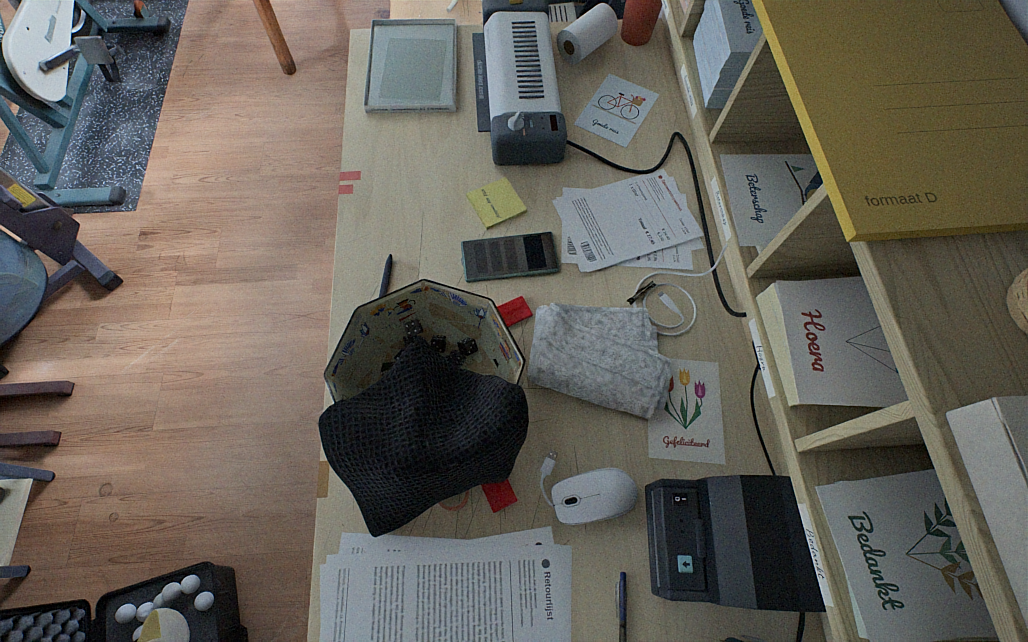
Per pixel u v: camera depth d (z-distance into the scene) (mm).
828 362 395
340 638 609
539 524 662
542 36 906
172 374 1668
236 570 1450
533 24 917
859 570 350
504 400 593
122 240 1859
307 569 1453
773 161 499
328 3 2355
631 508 651
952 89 349
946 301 297
